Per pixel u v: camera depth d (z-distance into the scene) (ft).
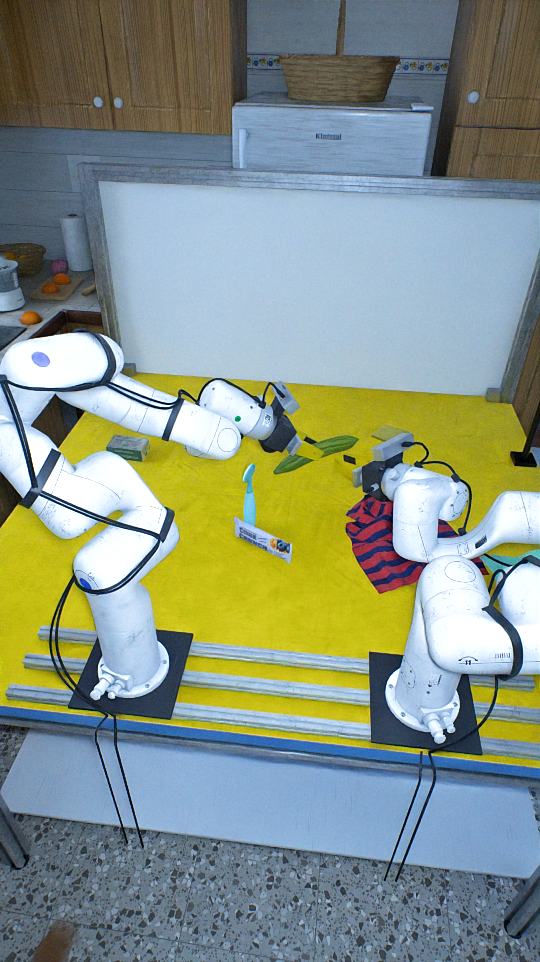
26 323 7.076
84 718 3.334
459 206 5.328
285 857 5.170
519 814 4.758
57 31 6.495
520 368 6.054
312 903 4.898
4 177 8.514
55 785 4.868
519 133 6.046
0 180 8.547
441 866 4.447
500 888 5.013
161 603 3.981
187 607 3.958
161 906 4.860
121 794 4.820
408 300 5.891
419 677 3.024
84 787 4.859
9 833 4.712
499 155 6.192
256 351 6.407
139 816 4.687
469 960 4.614
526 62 5.698
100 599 2.860
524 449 5.349
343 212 5.466
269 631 3.811
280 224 5.591
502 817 4.737
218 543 4.467
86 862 5.108
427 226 5.459
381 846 4.547
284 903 4.894
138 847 5.211
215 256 5.839
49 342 2.812
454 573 2.710
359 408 6.164
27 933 4.695
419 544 3.191
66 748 5.122
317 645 3.730
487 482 5.162
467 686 3.414
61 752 5.093
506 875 4.409
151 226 5.733
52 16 6.419
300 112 5.723
